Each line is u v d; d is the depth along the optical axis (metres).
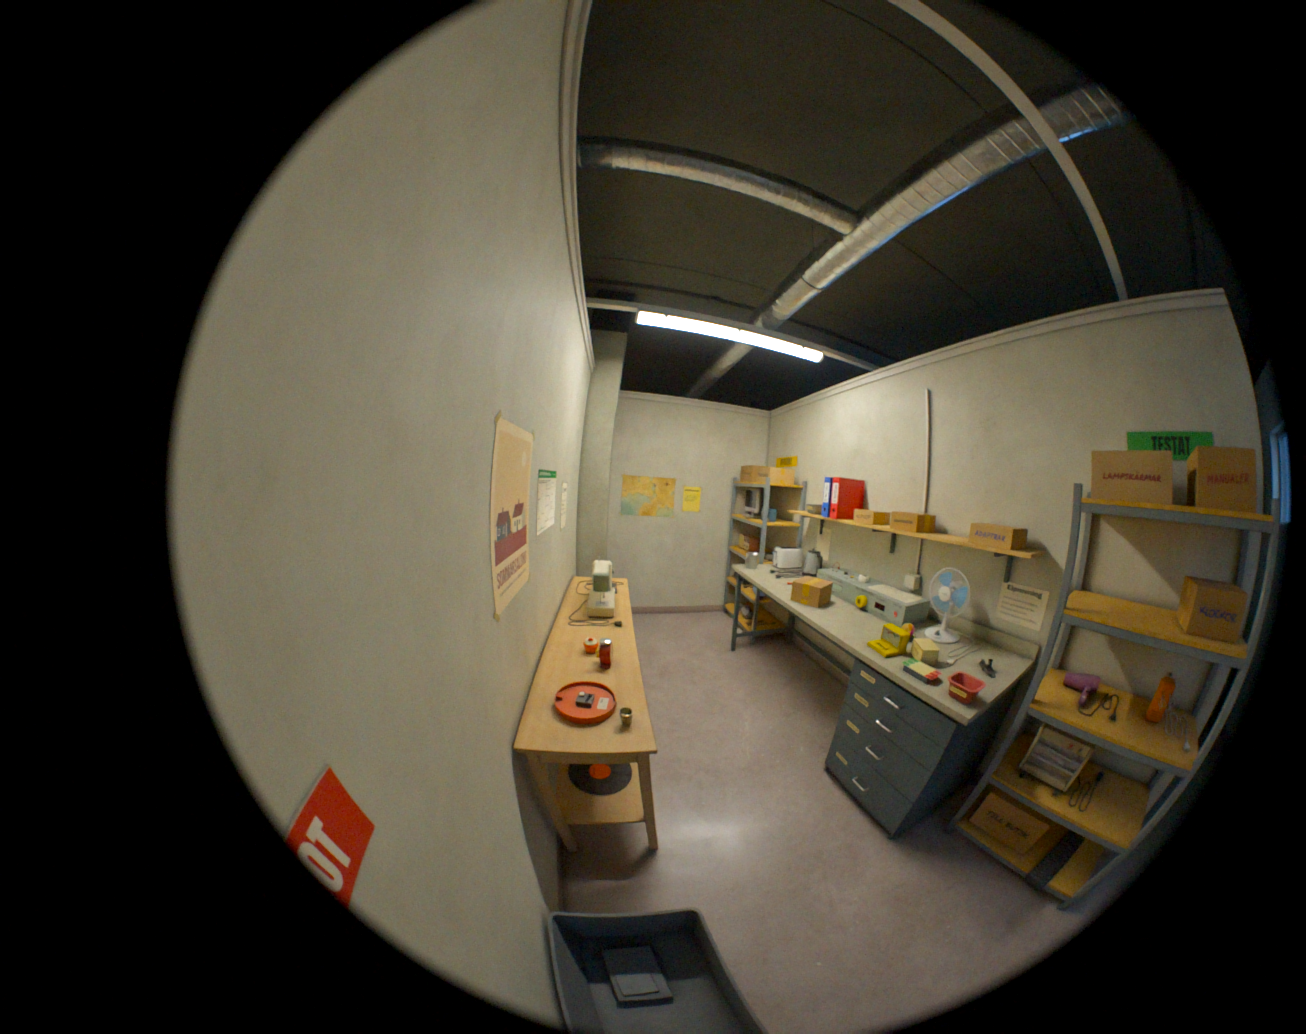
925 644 1.202
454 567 0.513
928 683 1.000
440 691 0.370
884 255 1.788
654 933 0.357
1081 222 0.574
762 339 2.259
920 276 1.907
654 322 2.020
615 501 3.547
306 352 0.095
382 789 0.116
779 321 2.180
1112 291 0.859
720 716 1.951
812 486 3.145
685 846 0.863
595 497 2.731
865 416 2.440
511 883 0.246
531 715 0.803
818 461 3.067
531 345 0.888
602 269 2.242
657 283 2.528
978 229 1.171
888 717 1.088
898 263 1.834
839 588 2.145
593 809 0.808
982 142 0.369
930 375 1.796
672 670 2.523
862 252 1.253
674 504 3.779
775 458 3.933
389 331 0.227
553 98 0.251
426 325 0.311
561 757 0.714
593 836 0.821
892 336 3.045
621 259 2.126
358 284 0.135
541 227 0.625
